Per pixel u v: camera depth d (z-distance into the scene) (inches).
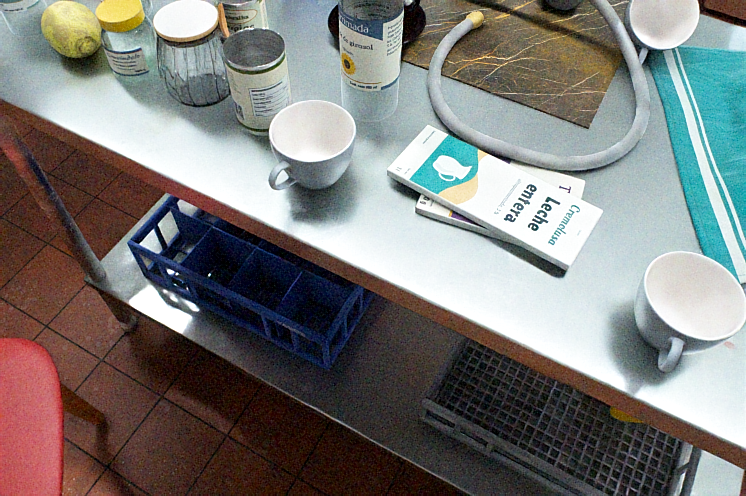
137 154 30.45
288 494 54.85
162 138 31.11
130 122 31.74
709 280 24.23
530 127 32.03
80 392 59.93
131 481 55.18
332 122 29.19
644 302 22.90
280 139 28.68
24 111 32.44
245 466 56.20
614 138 31.70
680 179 30.13
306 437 57.87
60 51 33.43
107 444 57.06
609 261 27.24
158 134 31.27
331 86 33.59
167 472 55.72
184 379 60.96
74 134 31.39
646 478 46.59
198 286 55.36
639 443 48.16
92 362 61.78
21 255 69.09
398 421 48.92
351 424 48.71
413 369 51.51
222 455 56.73
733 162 30.35
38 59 34.59
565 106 32.85
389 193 29.27
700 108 33.10
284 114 28.30
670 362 21.68
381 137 31.40
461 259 27.16
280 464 56.37
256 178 29.67
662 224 28.50
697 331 24.69
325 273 56.84
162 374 61.21
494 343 25.80
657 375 24.13
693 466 43.30
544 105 32.86
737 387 23.87
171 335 63.72
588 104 32.98
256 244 57.99
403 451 47.55
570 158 29.59
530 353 24.96
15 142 41.42
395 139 31.34
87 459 56.21
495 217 27.36
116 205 73.48
